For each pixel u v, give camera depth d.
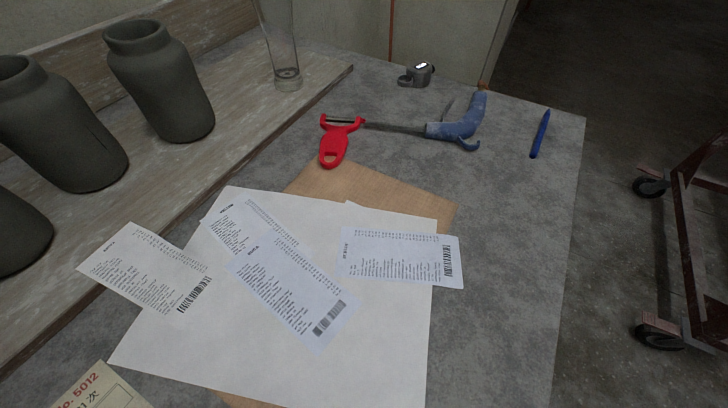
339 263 0.324
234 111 0.467
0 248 0.271
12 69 0.296
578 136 0.475
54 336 0.276
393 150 0.444
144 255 0.318
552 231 0.362
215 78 0.524
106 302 0.296
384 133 0.467
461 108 0.514
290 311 0.290
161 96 0.355
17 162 0.409
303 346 0.273
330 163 0.405
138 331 0.278
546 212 0.380
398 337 0.280
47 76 0.294
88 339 0.275
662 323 0.956
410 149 0.446
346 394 0.251
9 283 0.290
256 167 0.415
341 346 0.274
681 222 1.146
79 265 0.303
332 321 0.287
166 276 0.313
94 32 0.441
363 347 0.274
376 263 0.325
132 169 0.386
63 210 0.344
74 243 0.319
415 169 0.421
